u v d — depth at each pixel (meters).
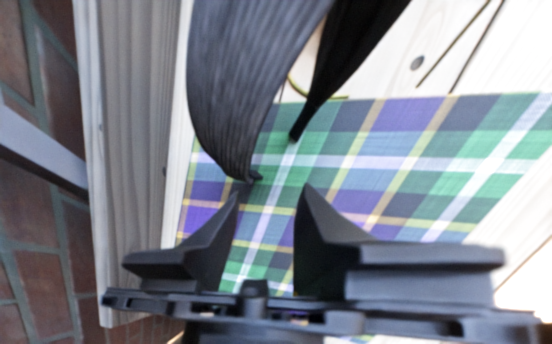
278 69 0.072
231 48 0.073
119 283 0.192
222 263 0.096
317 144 0.160
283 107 0.157
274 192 0.183
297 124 0.152
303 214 0.073
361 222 0.171
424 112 0.136
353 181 0.162
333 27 0.106
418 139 0.142
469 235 0.155
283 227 0.192
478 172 0.139
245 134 0.095
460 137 0.135
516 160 0.132
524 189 0.137
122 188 0.157
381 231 0.169
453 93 0.130
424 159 0.145
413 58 0.129
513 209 0.142
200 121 0.104
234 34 0.070
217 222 0.075
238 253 0.217
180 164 0.200
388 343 0.207
